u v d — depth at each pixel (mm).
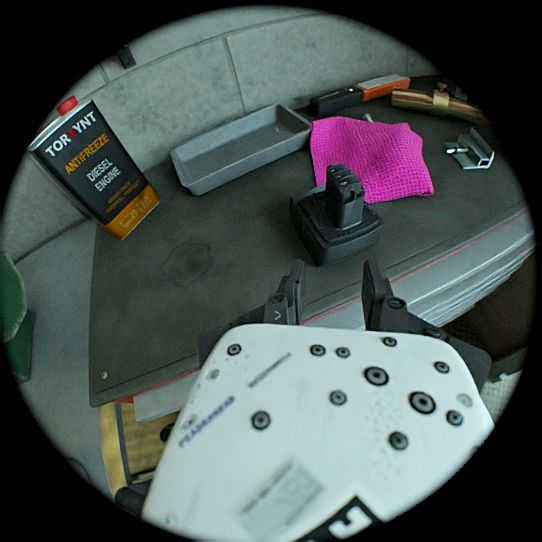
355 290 270
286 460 54
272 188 378
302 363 81
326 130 393
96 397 265
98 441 280
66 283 444
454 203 297
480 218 277
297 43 411
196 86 421
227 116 489
